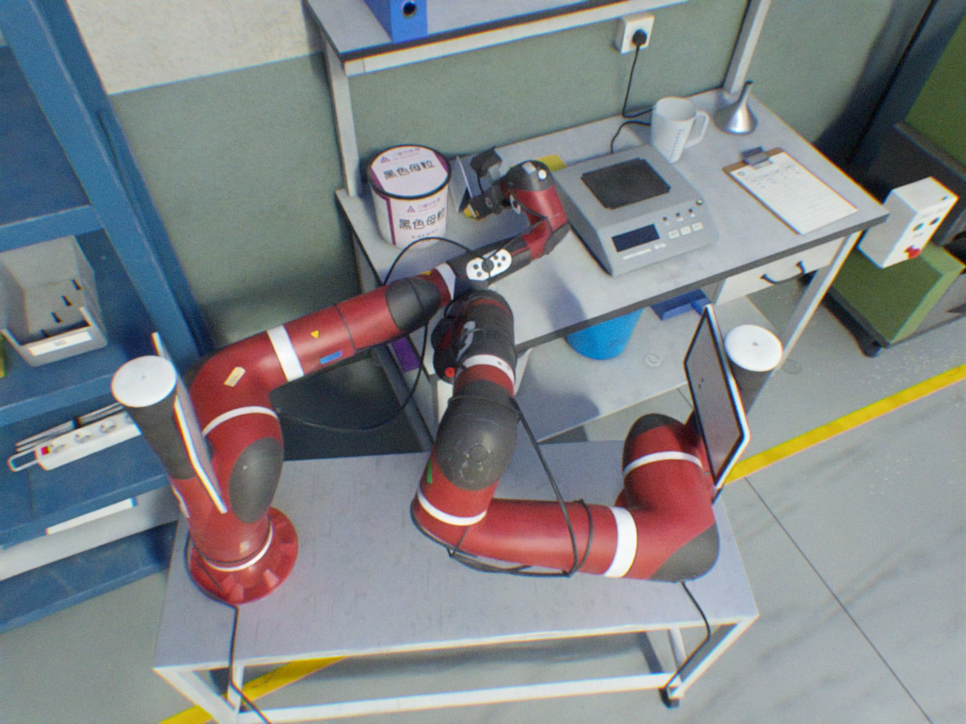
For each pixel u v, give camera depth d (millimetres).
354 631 1396
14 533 1695
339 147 1932
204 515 1236
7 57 1420
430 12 1562
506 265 1647
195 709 1962
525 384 2414
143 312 1563
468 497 973
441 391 1799
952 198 2203
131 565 2052
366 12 1553
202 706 1591
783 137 2265
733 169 2156
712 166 2168
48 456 1747
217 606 1417
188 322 2117
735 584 1476
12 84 1368
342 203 2018
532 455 1642
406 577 1463
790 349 2577
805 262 2135
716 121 2281
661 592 1461
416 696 1808
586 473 1619
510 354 1108
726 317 2622
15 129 1287
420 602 1434
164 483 1798
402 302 1416
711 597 1459
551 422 2326
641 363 2482
